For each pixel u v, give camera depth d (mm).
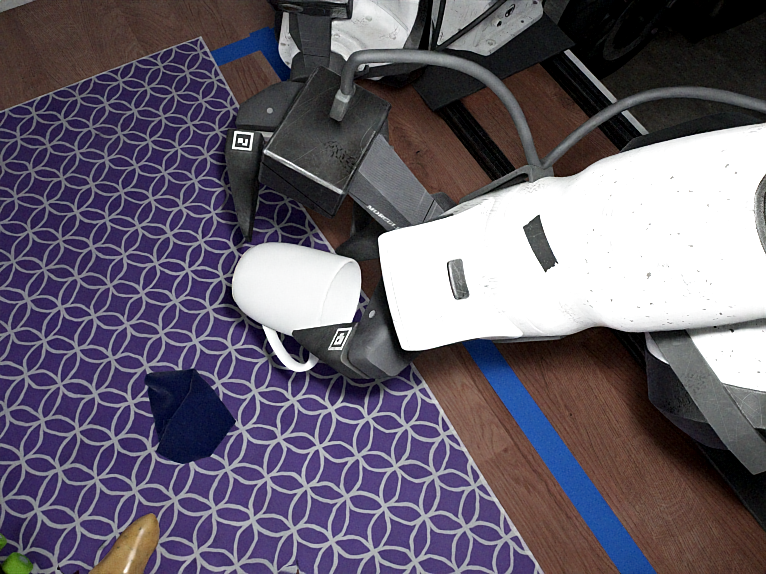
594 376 800
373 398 777
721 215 219
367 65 607
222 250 860
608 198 254
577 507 729
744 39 2321
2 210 875
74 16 1043
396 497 726
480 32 960
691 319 249
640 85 2203
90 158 918
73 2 1057
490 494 732
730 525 727
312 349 439
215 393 761
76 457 733
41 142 928
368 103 316
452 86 958
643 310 255
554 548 709
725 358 304
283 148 293
